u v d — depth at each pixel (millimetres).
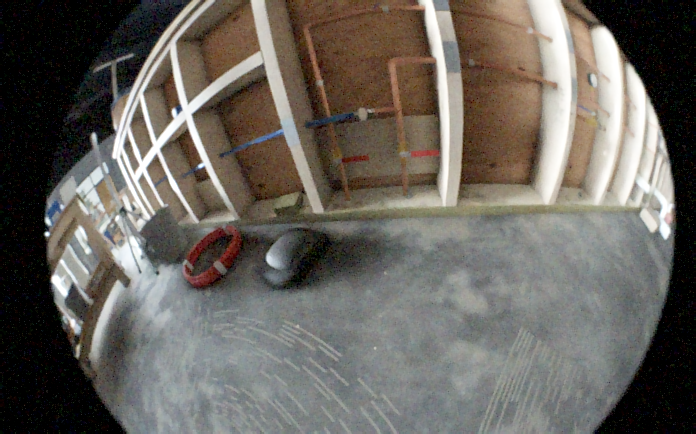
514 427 81
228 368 253
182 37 164
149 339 260
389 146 510
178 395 149
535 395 109
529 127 379
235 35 288
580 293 199
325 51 363
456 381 201
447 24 189
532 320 227
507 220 452
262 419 170
